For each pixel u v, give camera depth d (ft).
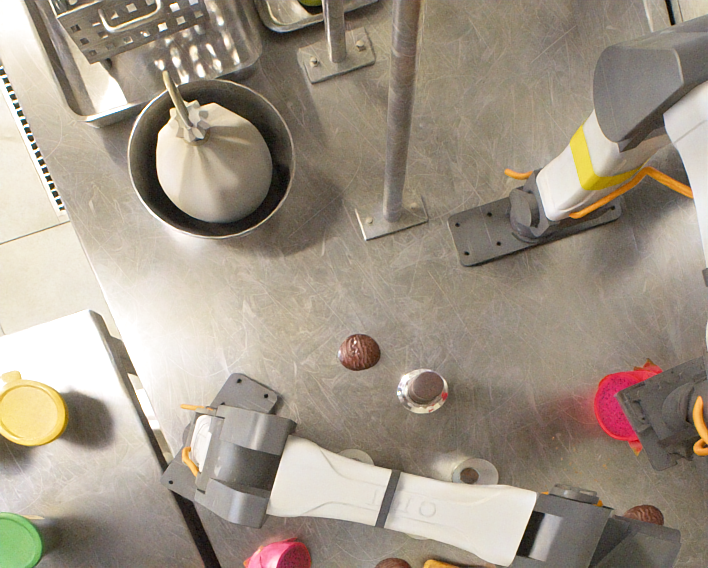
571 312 2.775
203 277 2.793
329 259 2.761
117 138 2.683
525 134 2.631
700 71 1.255
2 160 5.243
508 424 2.887
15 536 2.766
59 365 2.894
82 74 2.628
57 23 2.591
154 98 2.442
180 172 2.376
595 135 1.792
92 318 2.846
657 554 1.703
